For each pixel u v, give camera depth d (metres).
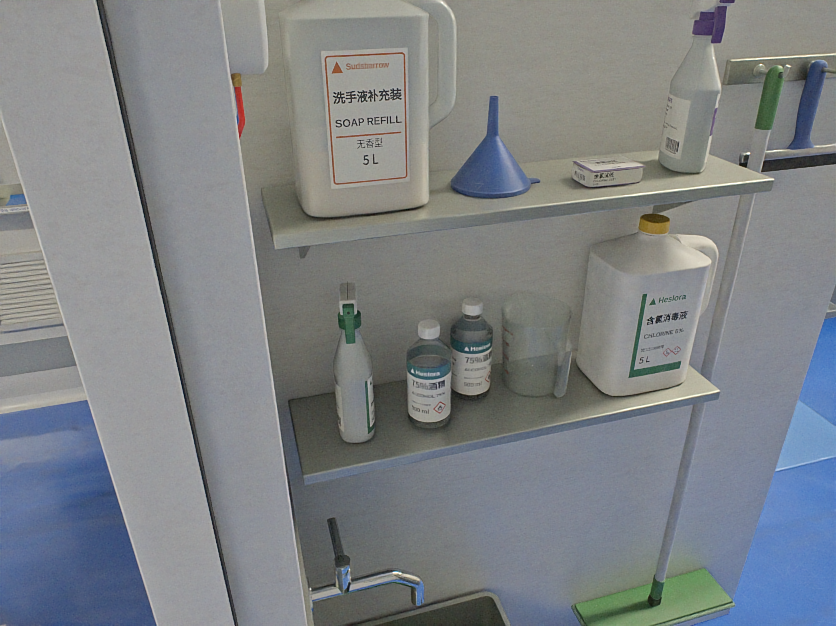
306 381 1.126
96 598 1.966
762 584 1.985
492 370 1.202
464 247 1.094
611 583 1.659
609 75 1.027
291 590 0.520
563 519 1.490
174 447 0.408
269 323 1.056
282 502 0.476
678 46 1.038
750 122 1.142
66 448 2.577
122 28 0.314
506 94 0.994
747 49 1.075
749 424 1.525
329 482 1.243
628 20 0.995
